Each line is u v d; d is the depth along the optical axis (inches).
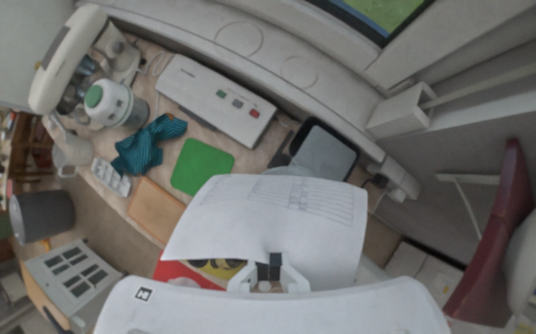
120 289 3.39
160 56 22.84
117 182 21.84
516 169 3.72
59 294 25.95
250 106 20.86
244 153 23.57
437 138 9.41
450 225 19.80
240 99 20.81
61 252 39.32
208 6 15.31
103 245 56.42
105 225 56.50
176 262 28.72
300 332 2.97
